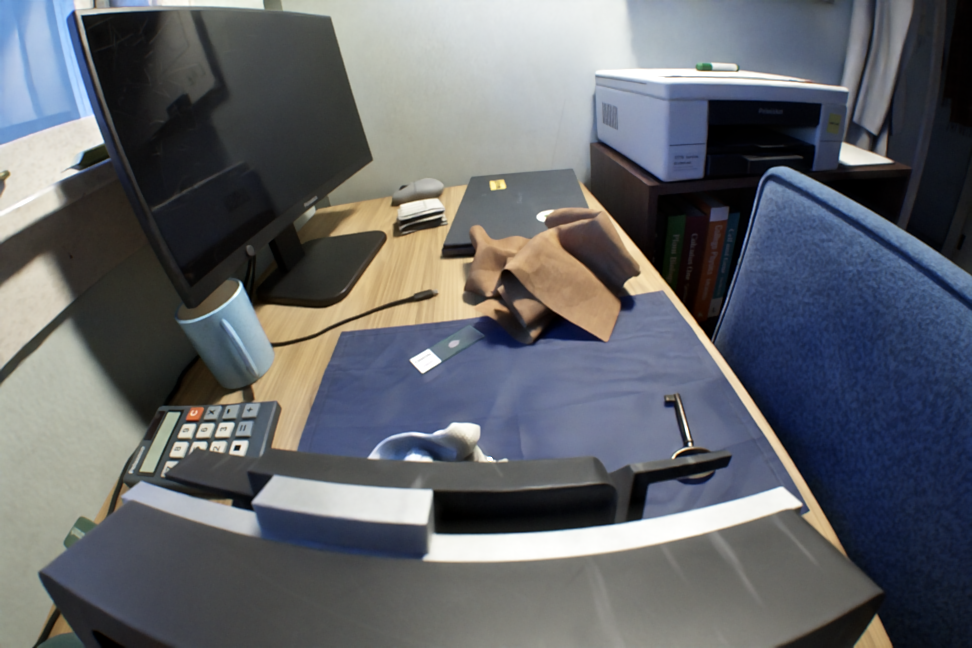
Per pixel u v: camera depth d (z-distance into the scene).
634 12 0.684
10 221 0.160
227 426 0.283
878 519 0.142
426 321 0.421
